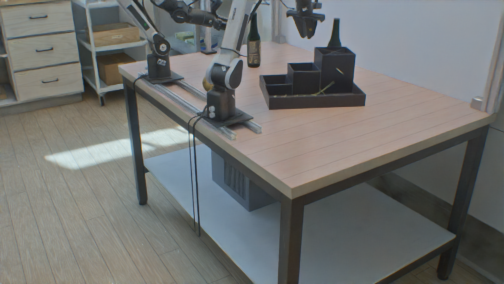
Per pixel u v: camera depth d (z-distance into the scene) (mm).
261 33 2846
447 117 1430
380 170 1236
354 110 1489
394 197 2112
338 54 1616
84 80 4015
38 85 3390
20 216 2199
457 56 1546
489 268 1741
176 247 1984
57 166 2668
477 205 1731
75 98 3645
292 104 1496
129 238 2043
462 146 1732
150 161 2221
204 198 1914
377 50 1847
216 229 1717
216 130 1342
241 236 1677
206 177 2075
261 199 1828
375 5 1798
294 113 1467
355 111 1480
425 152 1329
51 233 2076
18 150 2865
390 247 1607
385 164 1238
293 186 1055
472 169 1542
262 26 2818
